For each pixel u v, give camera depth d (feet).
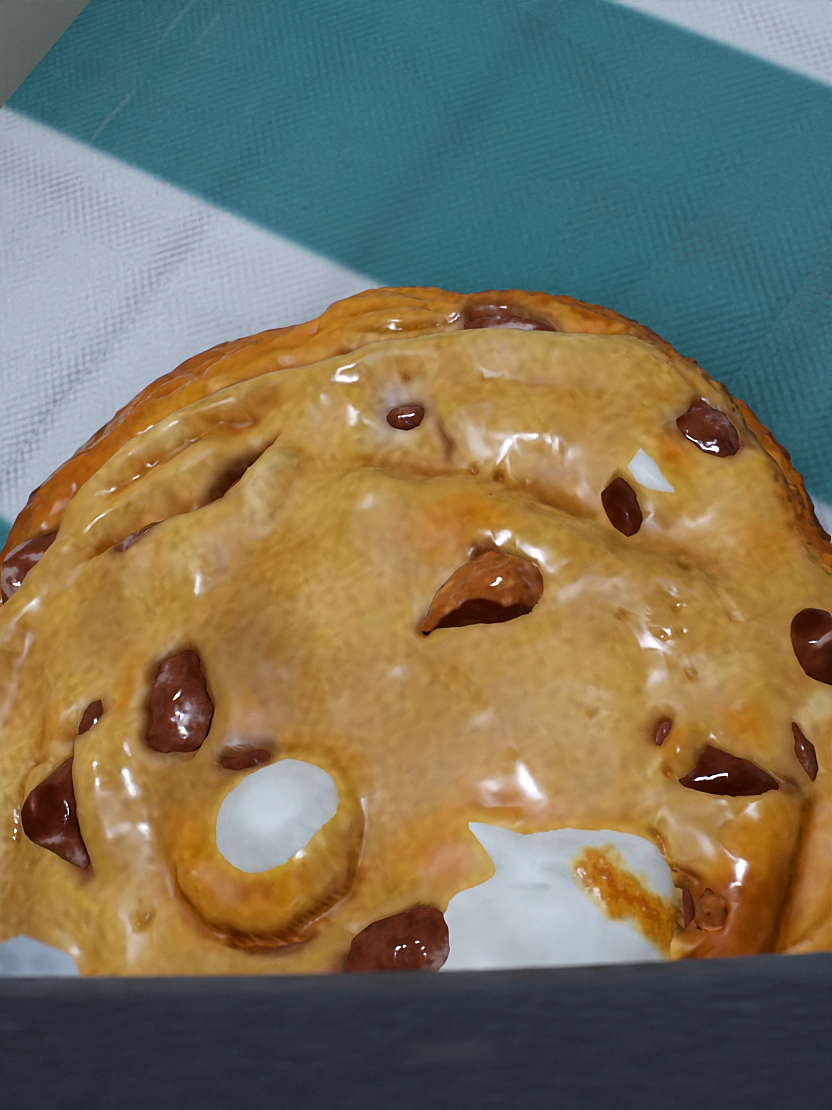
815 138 0.734
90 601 0.658
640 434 0.639
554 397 0.651
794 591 0.609
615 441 0.640
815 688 0.594
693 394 0.652
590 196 0.748
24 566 0.688
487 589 0.605
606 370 0.656
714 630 0.600
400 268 0.756
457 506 0.627
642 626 0.600
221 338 0.764
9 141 0.840
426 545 0.625
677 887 0.571
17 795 0.639
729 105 0.750
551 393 0.653
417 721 0.599
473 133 0.776
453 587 0.613
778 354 0.698
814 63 0.749
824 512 0.667
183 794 0.611
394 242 0.762
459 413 0.651
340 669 0.614
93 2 0.865
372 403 0.665
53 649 0.656
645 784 0.580
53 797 0.623
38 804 0.625
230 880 0.592
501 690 0.596
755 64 0.756
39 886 0.619
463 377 0.660
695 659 0.594
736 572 0.613
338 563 0.631
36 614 0.666
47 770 0.634
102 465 0.702
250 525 0.647
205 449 0.670
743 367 0.699
